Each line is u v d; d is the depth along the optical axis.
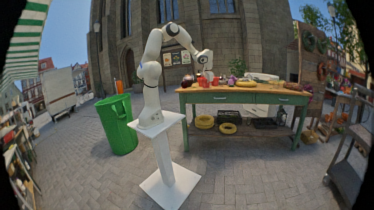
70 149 1.490
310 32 0.684
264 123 1.461
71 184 0.796
